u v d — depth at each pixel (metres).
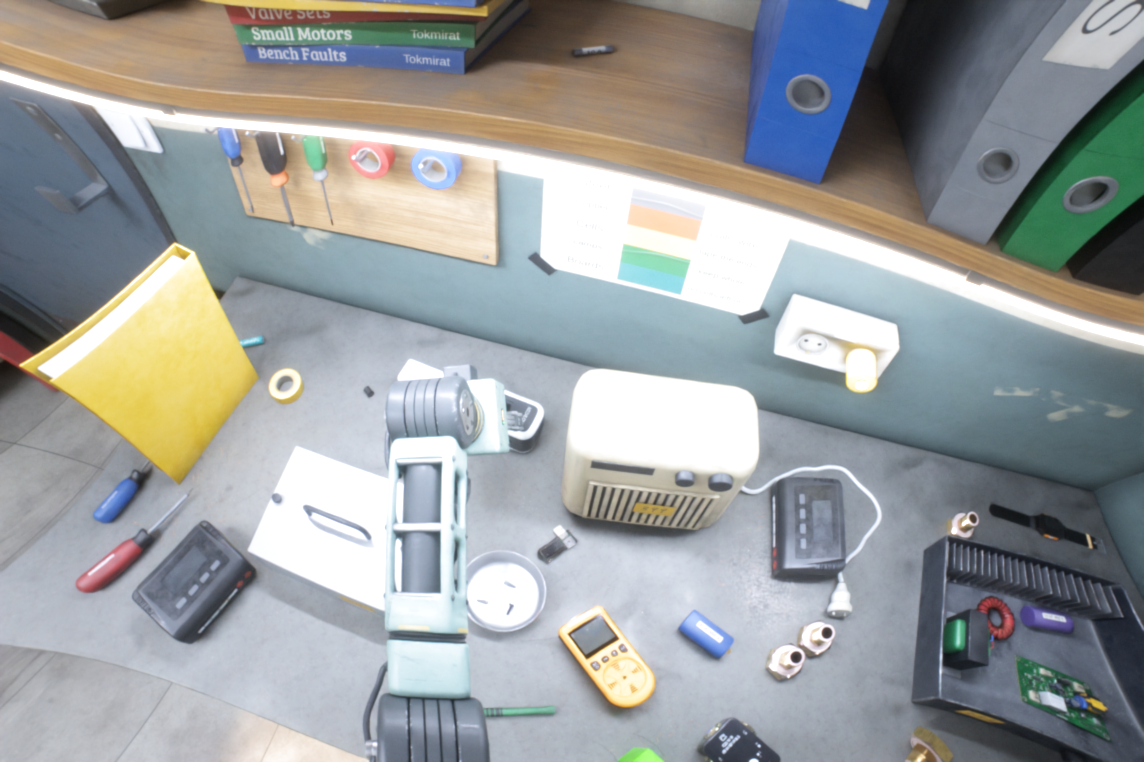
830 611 0.752
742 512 0.859
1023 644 0.739
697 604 0.772
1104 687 0.716
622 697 0.655
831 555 0.759
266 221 0.898
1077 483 0.915
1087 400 0.746
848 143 0.388
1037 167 0.286
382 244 0.881
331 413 0.892
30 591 0.671
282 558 0.673
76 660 1.292
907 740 0.656
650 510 0.750
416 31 0.373
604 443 0.657
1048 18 0.234
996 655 0.727
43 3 0.439
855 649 0.735
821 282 0.735
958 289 0.671
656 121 0.371
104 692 1.257
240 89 0.380
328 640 0.686
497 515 0.826
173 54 0.414
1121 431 0.779
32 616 0.655
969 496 0.894
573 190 0.720
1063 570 0.760
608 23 0.471
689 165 0.358
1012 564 0.769
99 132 0.800
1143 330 0.351
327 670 0.661
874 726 0.667
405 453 0.515
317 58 0.398
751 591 0.786
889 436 0.949
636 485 0.706
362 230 0.847
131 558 0.689
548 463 0.882
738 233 0.709
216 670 0.636
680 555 0.813
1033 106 0.261
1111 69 0.242
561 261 0.822
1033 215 0.310
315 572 0.670
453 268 0.888
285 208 0.844
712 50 0.456
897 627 0.755
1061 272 0.337
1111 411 0.750
